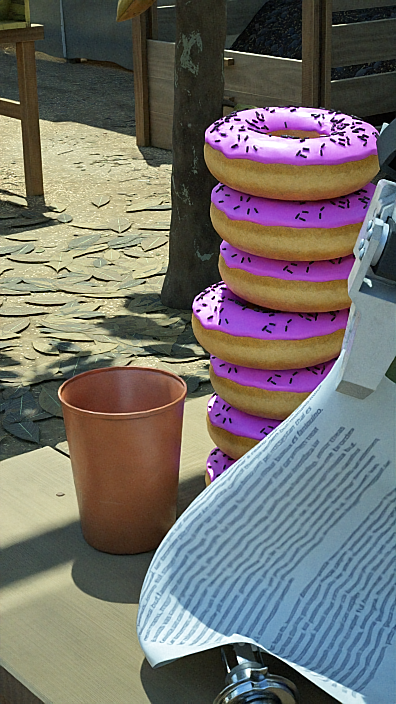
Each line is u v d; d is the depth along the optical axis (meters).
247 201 0.731
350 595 0.687
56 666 0.671
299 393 0.767
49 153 5.451
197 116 3.253
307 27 4.582
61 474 0.887
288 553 0.673
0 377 3.009
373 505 0.665
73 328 3.324
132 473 0.752
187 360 3.090
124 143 5.620
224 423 0.803
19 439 2.691
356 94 4.809
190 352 3.141
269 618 0.676
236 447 0.797
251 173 0.710
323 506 0.657
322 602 0.684
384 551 0.683
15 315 3.450
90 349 3.173
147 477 0.757
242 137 0.718
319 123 0.760
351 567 0.684
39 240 4.154
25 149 4.689
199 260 3.402
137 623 0.664
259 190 0.714
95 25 7.709
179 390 0.781
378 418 0.637
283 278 0.740
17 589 0.745
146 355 3.144
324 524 0.665
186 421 0.969
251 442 0.790
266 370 0.775
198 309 0.782
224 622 0.668
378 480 0.657
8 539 0.801
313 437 0.637
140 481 0.756
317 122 0.762
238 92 5.019
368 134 0.732
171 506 0.781
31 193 4.729
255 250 0.732
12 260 3.945
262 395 0.771
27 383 2.969
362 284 0.595
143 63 5.420
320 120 0.762
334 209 0.723
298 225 0.715
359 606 0.687
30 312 3.453
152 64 5.414
